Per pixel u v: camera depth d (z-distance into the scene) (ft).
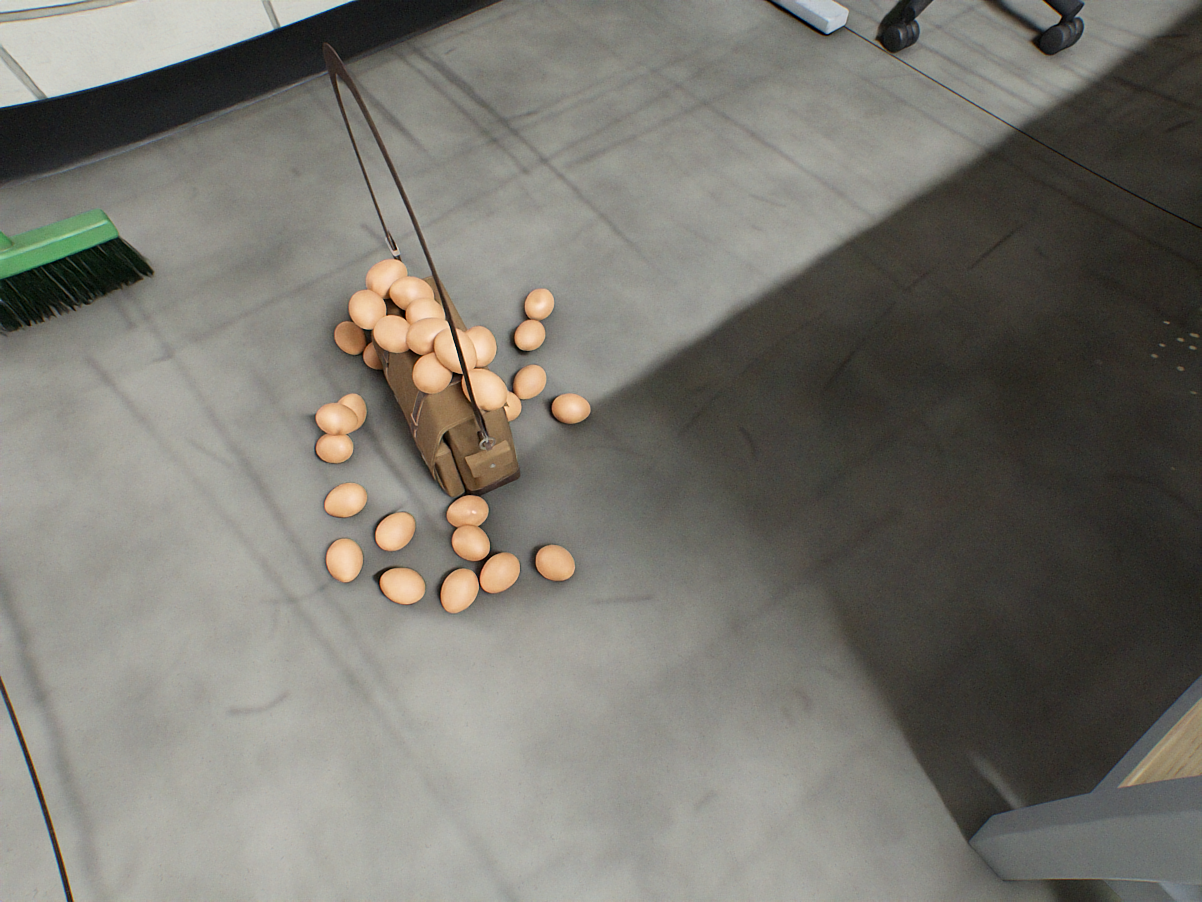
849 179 4.518
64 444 3.585
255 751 2.880
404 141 4.714
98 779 2.843
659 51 5.192
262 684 3.007
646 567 3.250
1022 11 5.371
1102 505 3.397
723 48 5.206
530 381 3.601
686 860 2.685
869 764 2.845
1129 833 1.921
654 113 4.848
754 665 3.034
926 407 3.673
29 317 3.894
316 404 3.697
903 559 3.267
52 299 3.985
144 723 2.937
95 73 4.372
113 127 4.563
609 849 2.704
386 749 2.880
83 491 3.457
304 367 3.814
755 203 4.417
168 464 3.527
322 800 2.791
